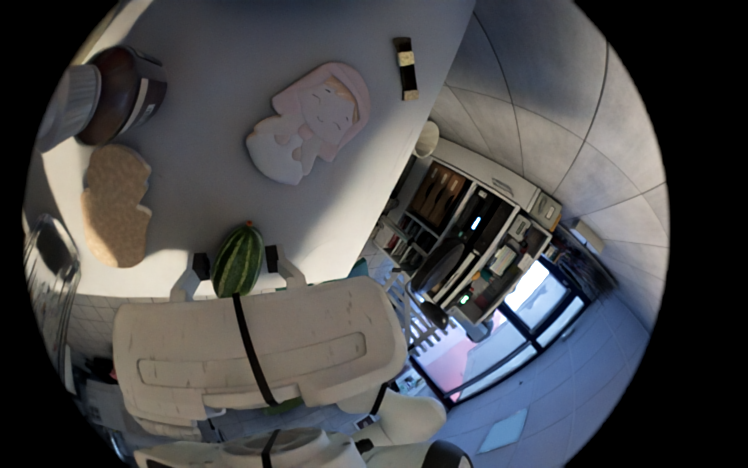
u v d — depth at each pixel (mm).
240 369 76
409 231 1442
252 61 79
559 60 74
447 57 135
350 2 72
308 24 76
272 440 57
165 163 85
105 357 582
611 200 176
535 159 470
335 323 108
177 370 60
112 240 72
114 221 69
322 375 83
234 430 1319
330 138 131
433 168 1258
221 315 91
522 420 718
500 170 880
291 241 184
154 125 67
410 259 1469
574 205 469
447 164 1143
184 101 71
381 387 313
